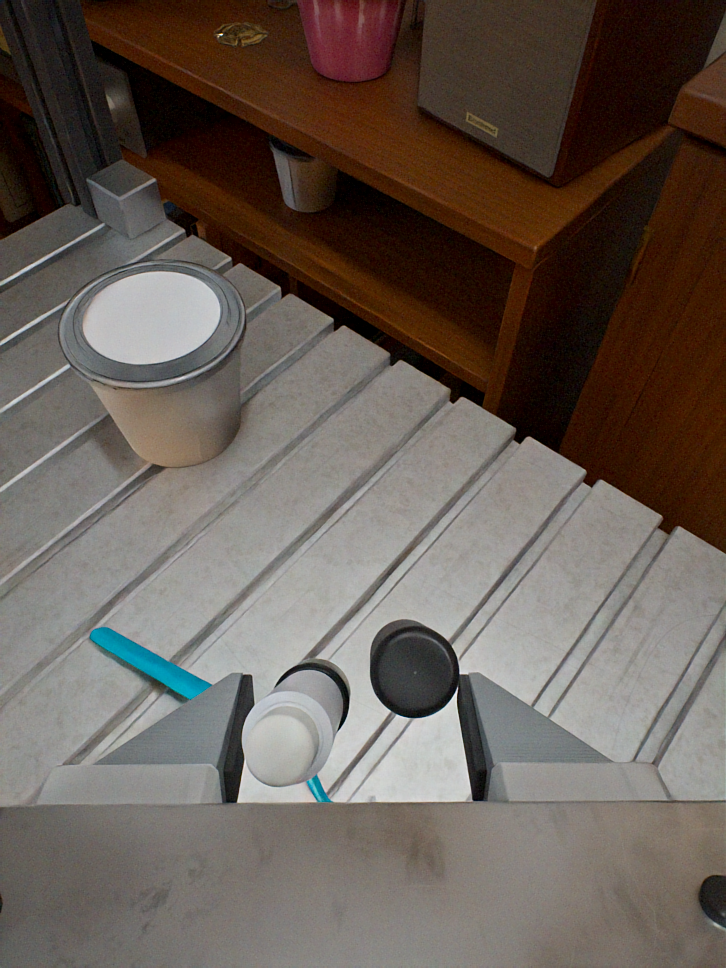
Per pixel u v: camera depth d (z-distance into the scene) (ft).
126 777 0.380
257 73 2.604
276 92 2.532
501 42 2.055
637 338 1.922
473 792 0.434
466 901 0.284
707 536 2.203
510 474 1.432
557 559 1.325
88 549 1.307
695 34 2.236
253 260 3.971
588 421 2.241
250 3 2.924
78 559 1.295
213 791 0.378
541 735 0.430
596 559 1.328
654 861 0.300
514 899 0.285
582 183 2.273
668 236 1.682
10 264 1.745
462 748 1.127
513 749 0.417
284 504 1.375
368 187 3.318
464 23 2.108
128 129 3.268
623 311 1.896
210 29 2.785
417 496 1.395
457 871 0.295
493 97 2.180
